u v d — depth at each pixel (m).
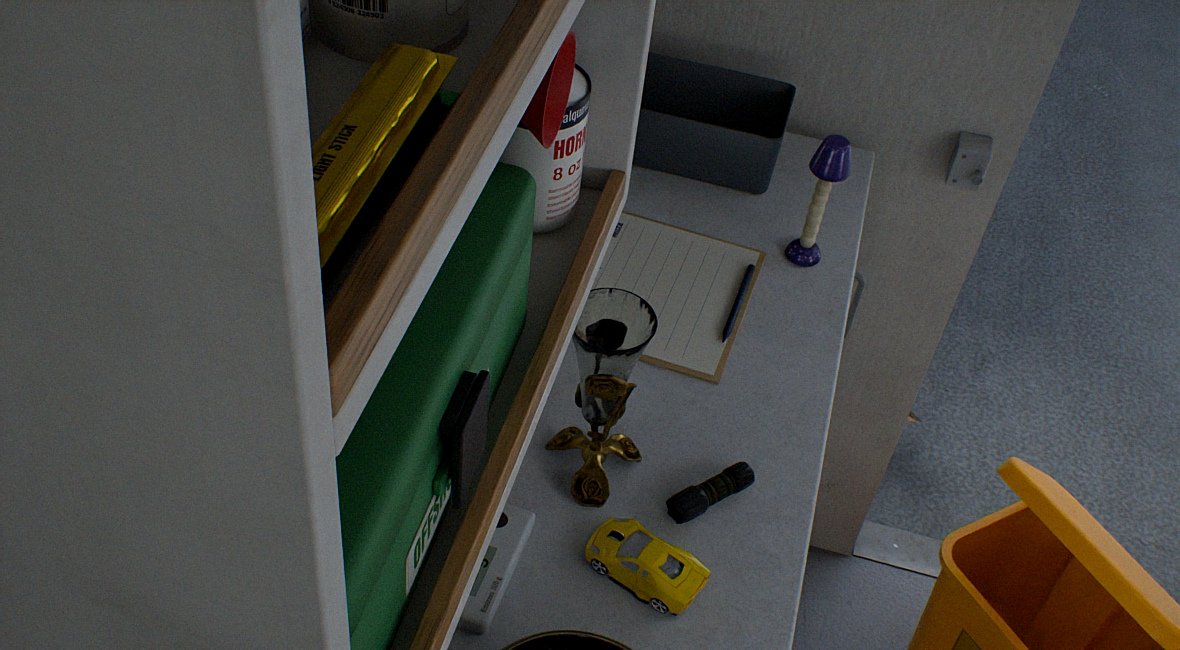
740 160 1.514
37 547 0.432
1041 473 1.907
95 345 0.345
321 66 0.500
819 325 1.390
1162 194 3.181
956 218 1.731
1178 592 2.294
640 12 0.821
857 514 2.201
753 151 1.499
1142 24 3.803
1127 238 3.037
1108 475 2.482
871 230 1.782
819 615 2.186
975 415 2.566
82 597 0.449
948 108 1.621
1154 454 2.535
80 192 0.304
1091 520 1.893
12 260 0.329
